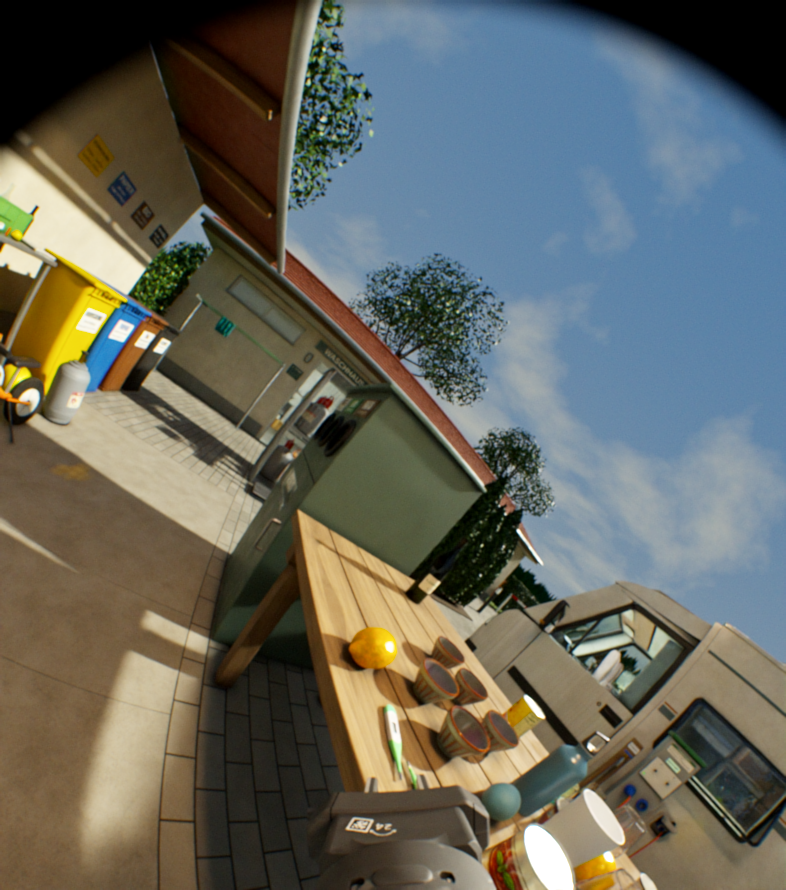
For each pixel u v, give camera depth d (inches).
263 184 42.63
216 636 41.44
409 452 39.86
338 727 12.89
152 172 28.89
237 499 92.65
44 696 15.03
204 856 16.11
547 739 79.68
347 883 2.57
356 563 35.56
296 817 26.86
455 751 14.92
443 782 13.16
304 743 38.45
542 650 97.23
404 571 51.18
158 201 41.13
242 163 35.50
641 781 43.15
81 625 23.92
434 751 15.21
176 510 59.66
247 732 33.05
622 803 39.32
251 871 17.69
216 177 44.25
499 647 109.90
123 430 62.27
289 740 37.01
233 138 26.34
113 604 30.23
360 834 4.34
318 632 18.25
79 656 21.34
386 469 39.82
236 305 142.55
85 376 38.81
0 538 18.29
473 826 5.16
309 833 4.85
